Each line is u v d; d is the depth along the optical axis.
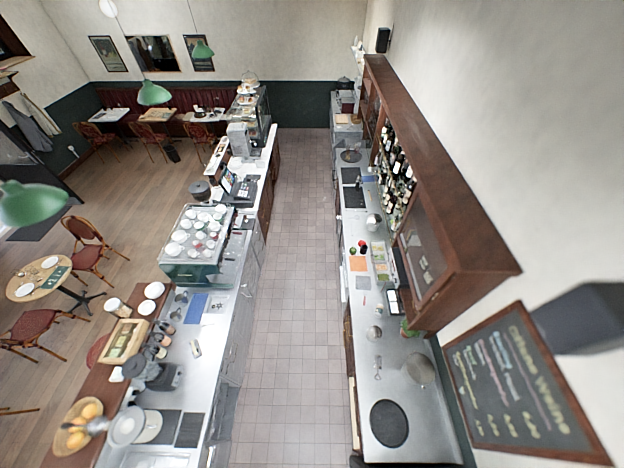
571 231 0.857
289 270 3.473
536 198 0.997
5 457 2.169
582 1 0.818
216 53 4.999
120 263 3.550
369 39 4.194
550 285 0.934
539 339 0.955
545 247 0.956
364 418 1.657
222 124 5.601
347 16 4.524
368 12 4.283
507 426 1.117
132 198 4.489
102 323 2.975
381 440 1.577
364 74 3.465
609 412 0.737
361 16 4.521
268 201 3.873
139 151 5.550
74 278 3.386
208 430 1.822
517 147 1.093
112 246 3.756
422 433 1.604
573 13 0.848
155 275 3.419
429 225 1.613
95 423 1.267
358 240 2.680
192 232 2.155
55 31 4.654
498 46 1.207
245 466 2.144
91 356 2.021
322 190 4.631
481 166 1.333
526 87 1.045
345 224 2.837
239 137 3.509
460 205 1.319
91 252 3.121
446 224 1.227
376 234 2.737
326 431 2.304
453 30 1.608
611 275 0.738
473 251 1.116
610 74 0.740
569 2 0.861
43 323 2.518
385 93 2.363
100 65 5.173
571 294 0.702
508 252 1.112
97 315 3.040
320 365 2.675
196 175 4.947
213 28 4.678
